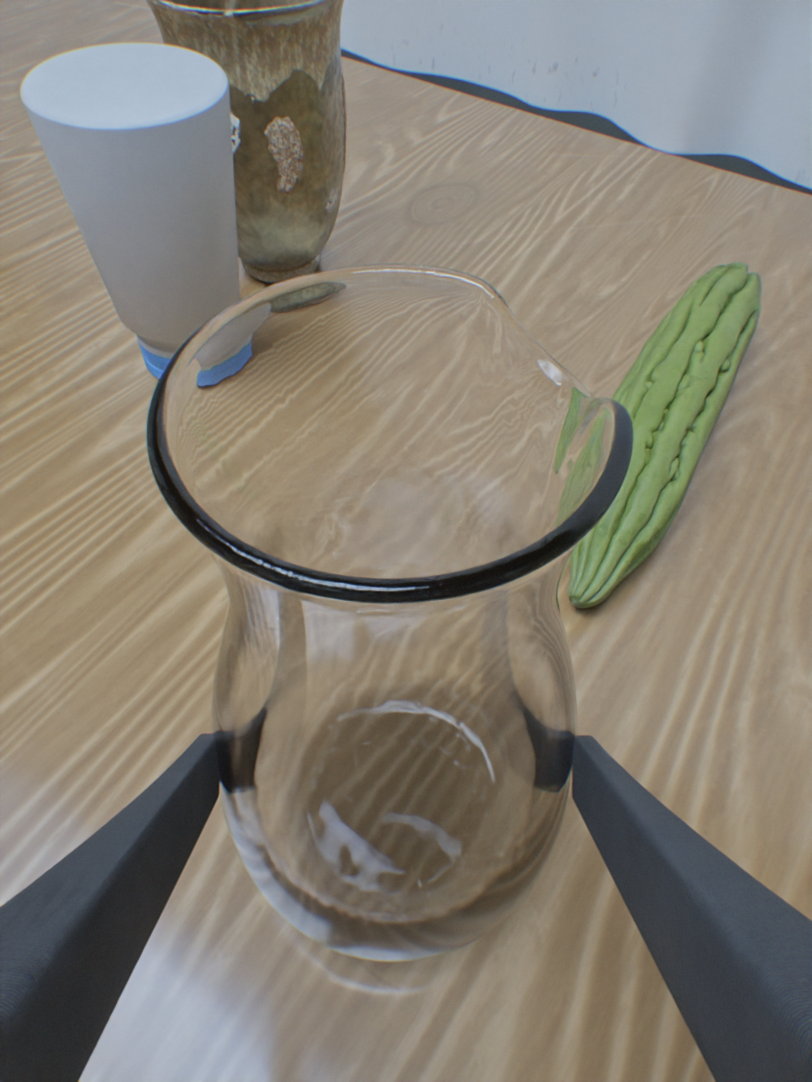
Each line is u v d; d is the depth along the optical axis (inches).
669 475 9.36
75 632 9.17
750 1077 2.81
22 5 22.95
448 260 14.46
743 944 2.94
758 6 15.06
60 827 7.72
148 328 10.77
